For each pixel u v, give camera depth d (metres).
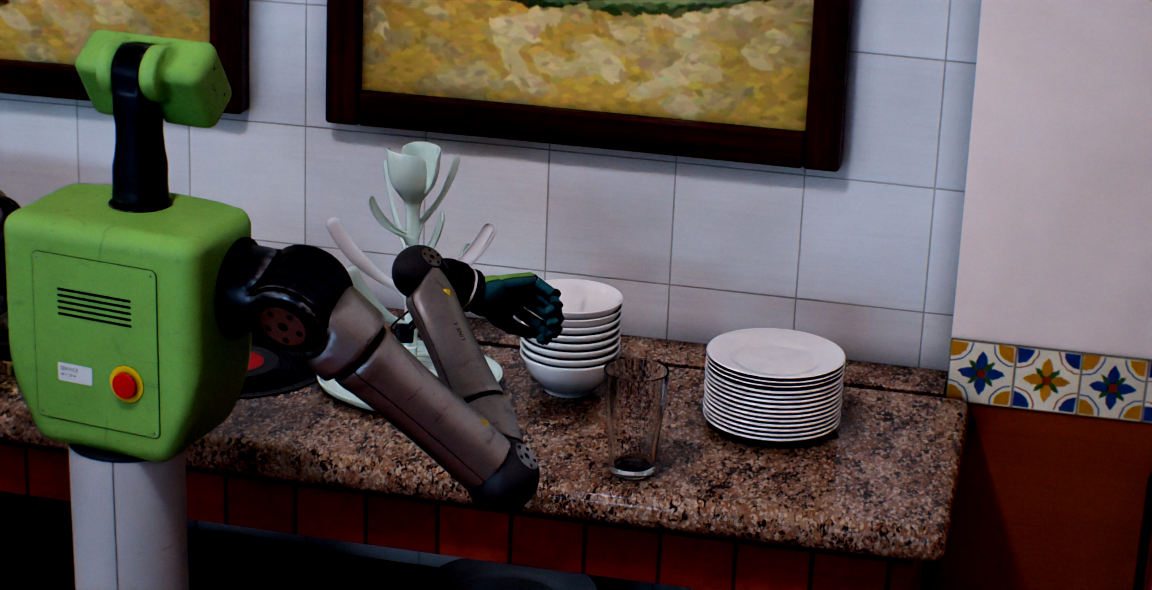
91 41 2.891
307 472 3.261
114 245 2.814
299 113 3.756
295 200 3.806
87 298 2.850
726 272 3.676
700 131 3.572
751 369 3.343
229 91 2.905
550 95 3.627
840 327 3.662
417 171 3.368
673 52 3.561
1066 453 3.535
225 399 2.947
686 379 3.570
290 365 3.564
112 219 2.853
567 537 3.257
